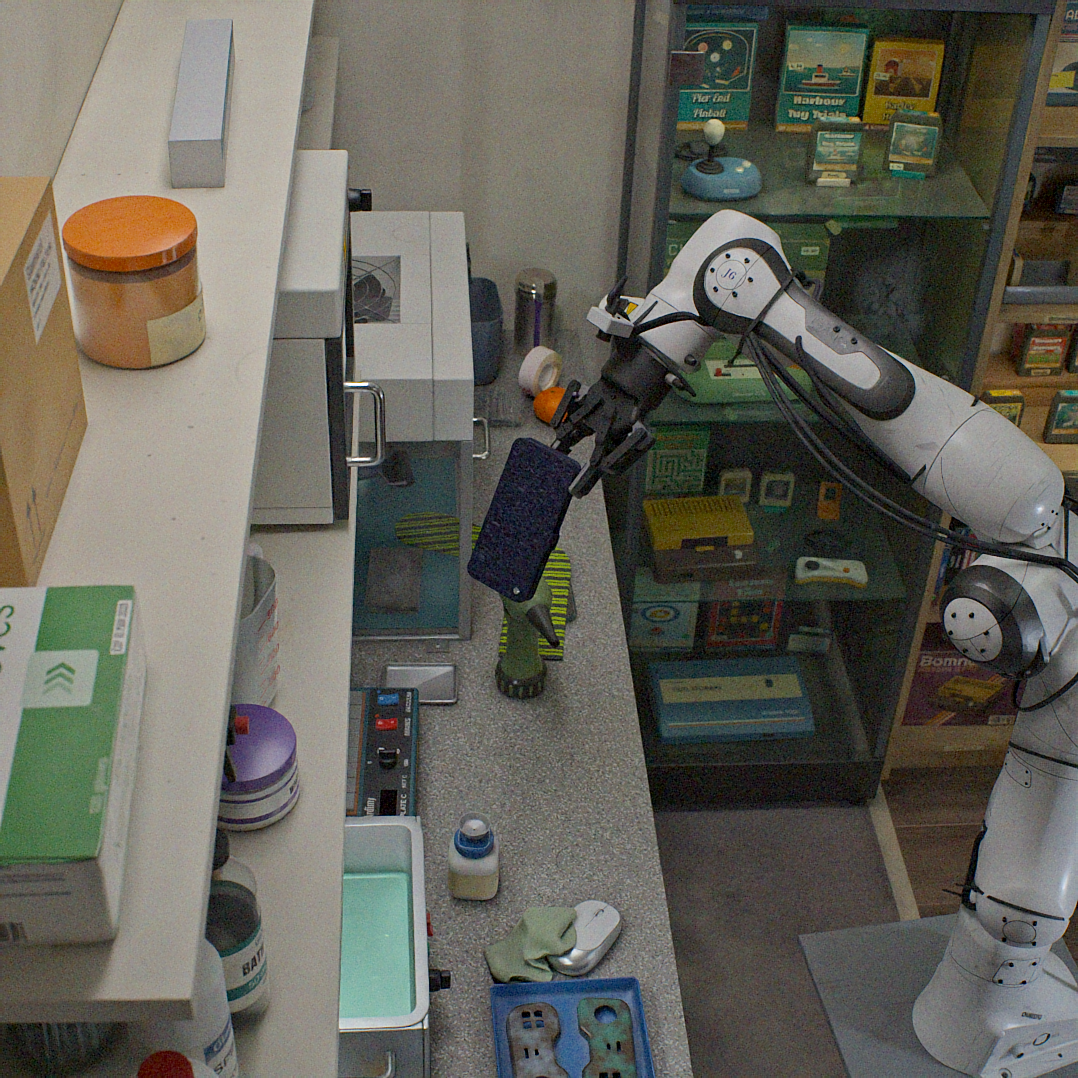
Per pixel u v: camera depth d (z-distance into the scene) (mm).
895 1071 1935
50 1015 823
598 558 2441
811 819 3197
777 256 1655
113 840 845
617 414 1798
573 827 2028
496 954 1861
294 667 1553
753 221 1762
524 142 2738
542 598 2094
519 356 2870
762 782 3151
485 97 2685
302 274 1552
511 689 2192
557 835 2018
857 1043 1966
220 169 1503
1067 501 1613
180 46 1778
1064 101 2520
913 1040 1970
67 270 1387
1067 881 1682
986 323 2631
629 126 2686
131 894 871
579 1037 1786
